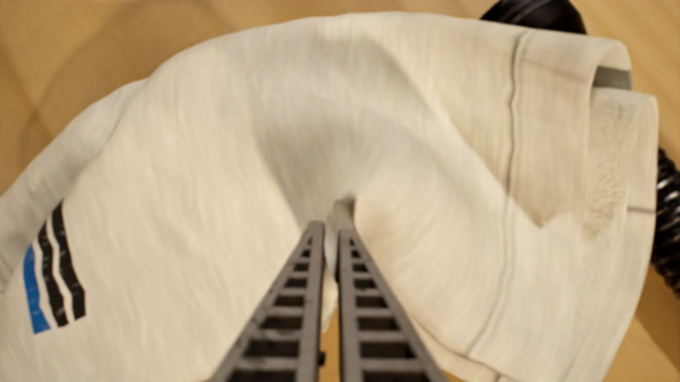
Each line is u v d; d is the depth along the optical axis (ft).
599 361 0.533
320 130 0.532
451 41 0.581
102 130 0.627
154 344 0.543
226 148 0.546
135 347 0.539
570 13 0.573
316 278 0.376
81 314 0.535
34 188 0.609
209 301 0.549
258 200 0.545
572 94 0.504
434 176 0.501
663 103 0.651
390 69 0.623
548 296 0.535
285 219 0.546
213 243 0.550
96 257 0.544
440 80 0.610
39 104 0.708
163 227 0.554
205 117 0.558
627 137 0.500
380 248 0.501
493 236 0.545
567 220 0.569
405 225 0.477
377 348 0.297
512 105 0.570
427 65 0.609
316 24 0.619
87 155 0.601
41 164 0.615
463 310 0.495
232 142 0.545
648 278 0.600
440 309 0.494
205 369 0.544
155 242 0.554
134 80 0.708
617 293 0.546
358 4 0.714
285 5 0.721
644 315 0.591
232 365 0.267
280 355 0.298
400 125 0.538
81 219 0.547
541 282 0.542
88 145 0.603
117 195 0.549
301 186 0.541
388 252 0.496
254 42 0.600
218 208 0.548
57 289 0.535
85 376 0.521
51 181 0.605
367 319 0.324
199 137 0.553
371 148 0.508
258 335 0.299
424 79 0.617
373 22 0.622
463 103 0.609
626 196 0.533
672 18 0.679
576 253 0.560
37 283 0.536
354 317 0.319
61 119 0.700
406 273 0.494
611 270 0.551
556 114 0.534
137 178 0.551
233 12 0.724
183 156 0.553
